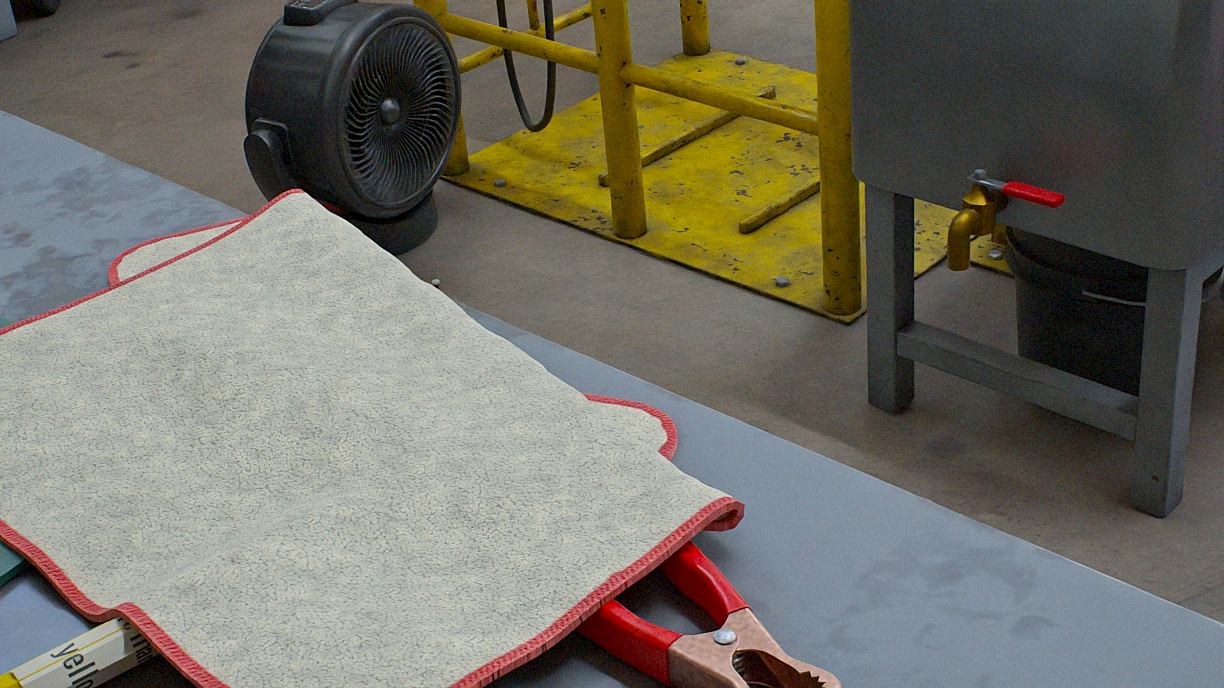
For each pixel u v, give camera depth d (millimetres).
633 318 2284
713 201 2542
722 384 2129
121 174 677
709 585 415
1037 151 1704
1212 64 1566
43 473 490
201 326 545
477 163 2724
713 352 2194
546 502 448
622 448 465
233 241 607
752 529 450
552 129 2812
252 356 523
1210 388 2032
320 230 601
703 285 2343
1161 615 409
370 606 418
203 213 640
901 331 1985
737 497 463
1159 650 398
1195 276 1701
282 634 407
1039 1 1629
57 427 511
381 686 388
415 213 2503
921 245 2375
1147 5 1554
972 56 1709
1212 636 401
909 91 1782
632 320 2279
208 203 647
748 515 456
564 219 2533
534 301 2345
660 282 2360
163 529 466
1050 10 1625
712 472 474
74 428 510
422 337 531
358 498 457
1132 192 1649
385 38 2354
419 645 399
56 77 3225
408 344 530
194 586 424
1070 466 1925
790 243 2412
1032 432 1986
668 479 448
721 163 2650
